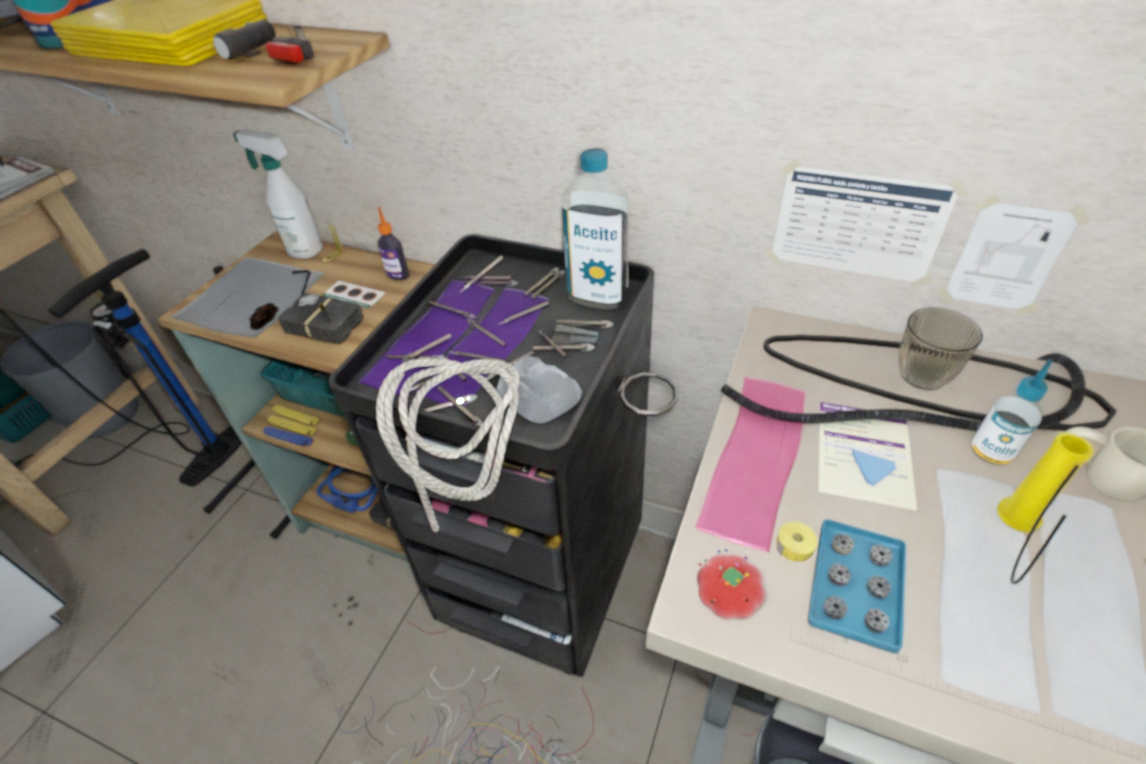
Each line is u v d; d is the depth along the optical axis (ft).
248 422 4.478
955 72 2.406
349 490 5.239
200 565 5.179
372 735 4.214
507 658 4.532
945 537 2.284
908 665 1.980
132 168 4.642
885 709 1.894
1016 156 2.514
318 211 4.211
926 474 2.485
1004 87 2.380
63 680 4.566
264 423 4.465
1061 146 2.437
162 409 6.477
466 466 2.784
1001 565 2.199
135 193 4.829
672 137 2.980
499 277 3.411
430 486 2.839
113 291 4.725
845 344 3.036
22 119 4.742
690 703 4.265
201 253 5.030
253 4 3.144
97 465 5.984
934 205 2.741
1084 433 2.376
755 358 2.995
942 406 2.696
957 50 2.359
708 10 2.575
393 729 4.234
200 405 6.494
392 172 3.753
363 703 4.360
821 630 2.069
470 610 3.987
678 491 4.775
